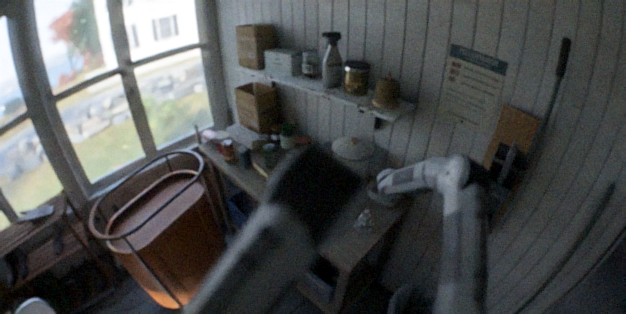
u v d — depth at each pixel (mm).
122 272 1634
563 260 573
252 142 1441
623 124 320
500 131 708
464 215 393
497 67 643
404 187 691
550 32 447
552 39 452
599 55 331
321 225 258
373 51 981
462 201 410
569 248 584
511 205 774
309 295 1446
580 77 420
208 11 1657
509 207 783
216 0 1617
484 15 597
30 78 868
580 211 528
